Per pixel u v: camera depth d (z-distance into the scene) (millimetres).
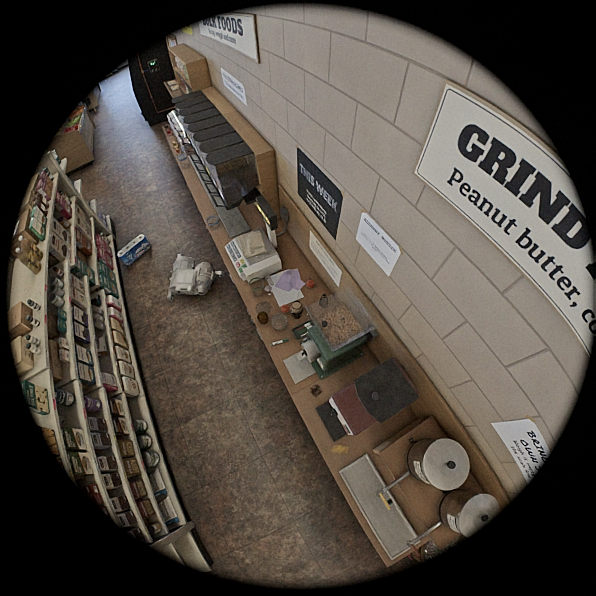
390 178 928
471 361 950
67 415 1483
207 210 2487
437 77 576
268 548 1859
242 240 2130
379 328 1519
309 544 1877
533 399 729
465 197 674
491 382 889
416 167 780
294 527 1947
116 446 1657
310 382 1688
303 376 1702
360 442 1507
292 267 2141
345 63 827
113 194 4040
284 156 1706
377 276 1325
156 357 2682
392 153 860
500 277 695
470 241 740
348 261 1549
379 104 799
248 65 1518
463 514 907
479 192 628
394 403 1040
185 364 2647
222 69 1984
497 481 1025
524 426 797
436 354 1147
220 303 2996
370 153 960
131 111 5709
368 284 1450
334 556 1821
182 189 4018
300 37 947
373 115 848
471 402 1044
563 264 500
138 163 4460
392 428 1541
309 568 1771
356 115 922
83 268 2407
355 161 1065
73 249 2292
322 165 1322
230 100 2189
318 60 939
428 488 1175
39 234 1813
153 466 2052
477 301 811
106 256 3014
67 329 1770
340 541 1884
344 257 1574
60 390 1436
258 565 1781
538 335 645
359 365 1739
